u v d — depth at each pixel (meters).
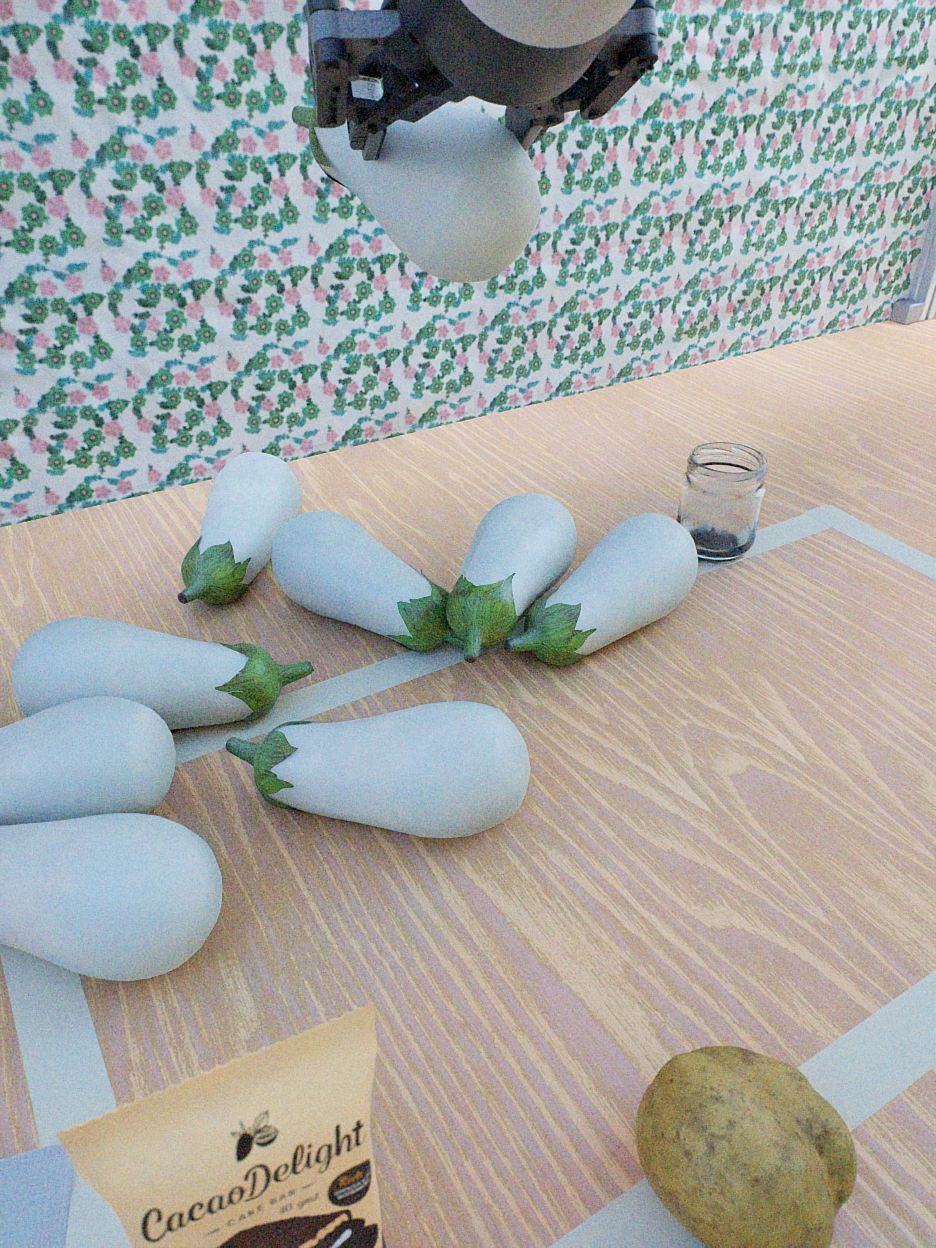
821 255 1.172
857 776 0.554
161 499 0.850
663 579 0.640
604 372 1.079
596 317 1.032
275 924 0.466
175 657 0.555
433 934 0.461
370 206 0.461
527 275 0.957
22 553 0.768
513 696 0.615
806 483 0.881
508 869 0.495
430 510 0.834
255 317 0.829
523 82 0.311
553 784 0.547
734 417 1.016
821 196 1.121
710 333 1.138
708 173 1.014
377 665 0.643
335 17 0.332
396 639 0.639
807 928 0.465
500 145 0.415
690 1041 0.415
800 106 1.035
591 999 0.432
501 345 0.984
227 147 0.748
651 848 0.507
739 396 1.068
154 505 0.840
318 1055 0.237
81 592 0.719
